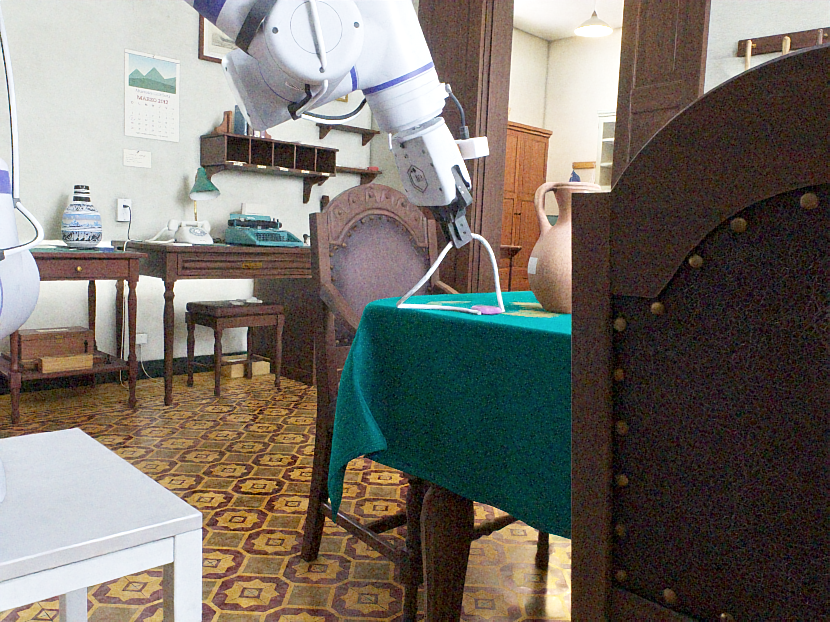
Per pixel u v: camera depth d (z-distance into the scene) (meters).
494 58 4.153
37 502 0.688
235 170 4.136
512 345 0.906
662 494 0.555
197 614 0.692
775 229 0.457
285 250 3.648
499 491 0.938
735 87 0.456
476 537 1.618
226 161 3.781
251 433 2.940
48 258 2.924
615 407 0.573
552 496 0.866
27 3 3.273
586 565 0.607
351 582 1.729
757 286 0.471
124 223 3.711
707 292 0.497
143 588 1.651
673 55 3.182
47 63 3.363
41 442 0.873
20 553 0.582
